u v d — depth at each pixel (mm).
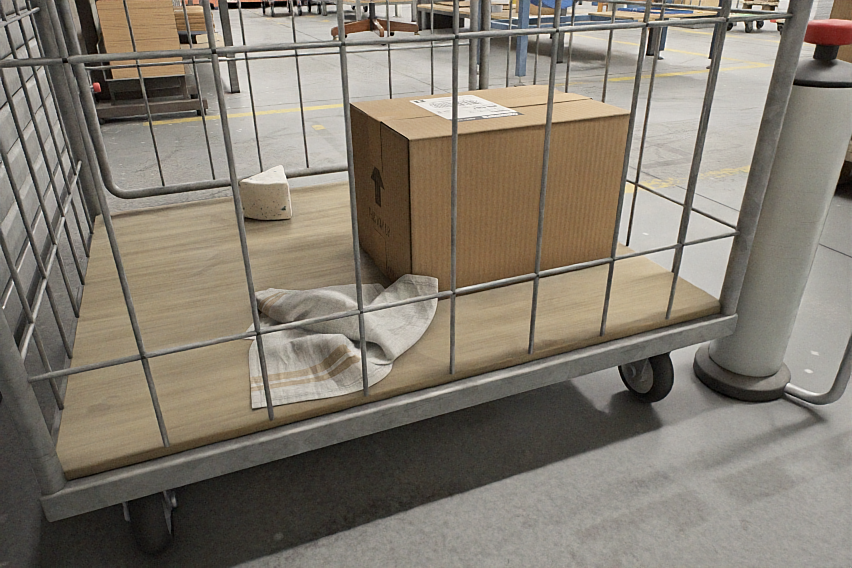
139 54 437
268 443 609
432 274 796
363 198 914
